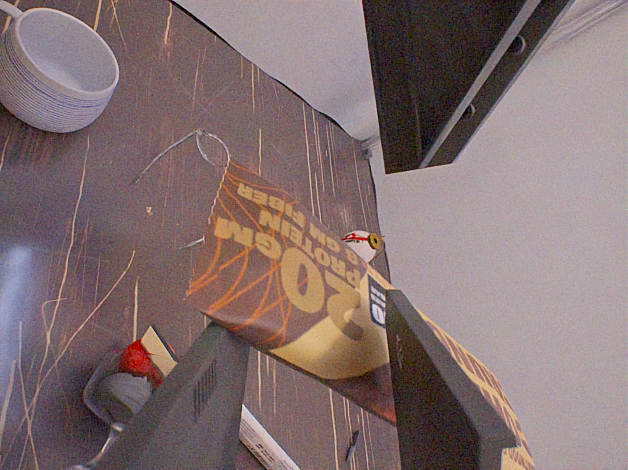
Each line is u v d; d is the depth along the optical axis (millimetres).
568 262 646
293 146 761
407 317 95
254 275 97
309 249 122
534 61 782
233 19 684
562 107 724
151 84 548
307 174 763
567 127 703
